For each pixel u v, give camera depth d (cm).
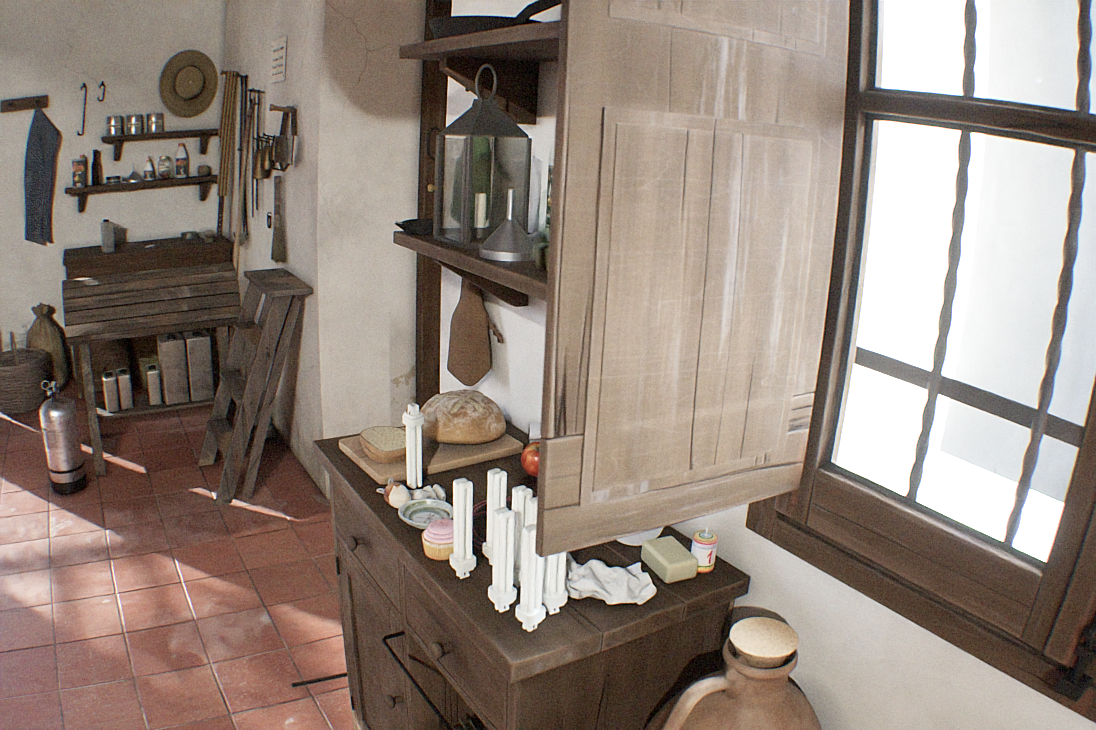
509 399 185.0
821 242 95.9
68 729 175.2
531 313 172.4
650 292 84.5
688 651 125.8
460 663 122.6
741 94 83.5
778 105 86.6
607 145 77.1
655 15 75.4
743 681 98.0
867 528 100.1
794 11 83.9
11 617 216.5
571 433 84.8
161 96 430.1
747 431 98.0
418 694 147.5
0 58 364.7
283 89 325.9
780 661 98.5
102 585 245.5
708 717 100.2
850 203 96.4
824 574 111.7
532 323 172.5
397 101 297.2
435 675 148.5
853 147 94.4
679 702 95.0
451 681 127.2
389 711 163.4
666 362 88.3
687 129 81.1
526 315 174.2
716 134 83.1
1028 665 81.6
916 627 97.8
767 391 97.8
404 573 138.3
